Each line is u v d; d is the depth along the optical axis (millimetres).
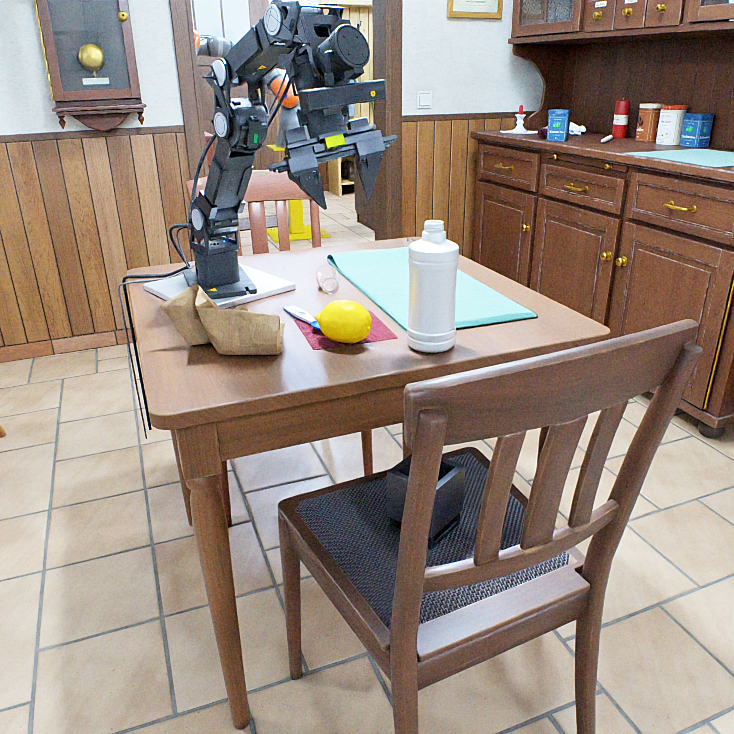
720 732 1209
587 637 1004
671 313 2192
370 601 937
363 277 1414
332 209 5990
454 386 610
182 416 881
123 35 2427
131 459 2130
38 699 1298
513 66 3235
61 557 1694
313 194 962
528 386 635
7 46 2428
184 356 1051
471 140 3305
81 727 1240
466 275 1426
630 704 1272
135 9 2539
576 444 735
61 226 2748
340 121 946
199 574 1633
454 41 3073
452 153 3294
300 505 1149
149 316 1229
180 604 1540
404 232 3370
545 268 2822
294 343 1095
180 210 2908
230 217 1278
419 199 3327
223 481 1742
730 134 2380
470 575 781
